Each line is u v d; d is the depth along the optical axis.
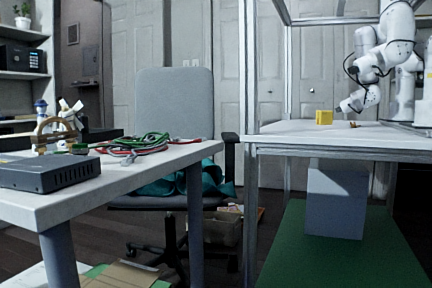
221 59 2.615
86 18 3.426
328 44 2.234
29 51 1.851
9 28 1.666
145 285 0.794
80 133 0.700
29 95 2.119
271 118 2.520
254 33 0.691
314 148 0.682
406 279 0.804
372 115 2.188
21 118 1.823
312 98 2.356
